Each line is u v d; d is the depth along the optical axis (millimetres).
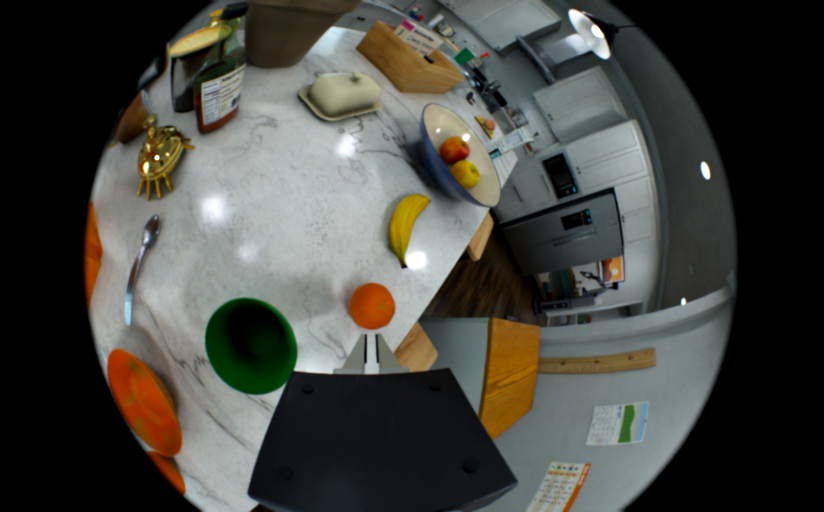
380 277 304
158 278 97
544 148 2187
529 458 726
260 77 196
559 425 802
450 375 106
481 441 58
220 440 91
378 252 311
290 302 212
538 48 1088
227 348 117
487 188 505
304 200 247
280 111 229
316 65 283
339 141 300
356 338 258
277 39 137
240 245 182
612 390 693
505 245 2872
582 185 1771
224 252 167
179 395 78
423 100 530
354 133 324
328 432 59
